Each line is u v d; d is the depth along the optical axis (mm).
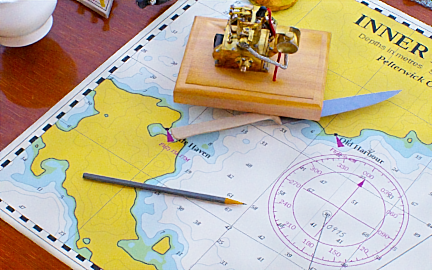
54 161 841
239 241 793
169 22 940
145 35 929
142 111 874
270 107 840
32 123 866
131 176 832
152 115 871
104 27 936
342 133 860
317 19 943
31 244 790
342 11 950
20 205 812
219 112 873
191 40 875
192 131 842
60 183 827
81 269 776
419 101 880
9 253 784
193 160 842
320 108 829
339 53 917
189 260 783
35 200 816
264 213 810
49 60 911
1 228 799
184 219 806
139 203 815
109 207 813
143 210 811
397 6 956
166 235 797
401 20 944
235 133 859
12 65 907
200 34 878
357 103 867
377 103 880
